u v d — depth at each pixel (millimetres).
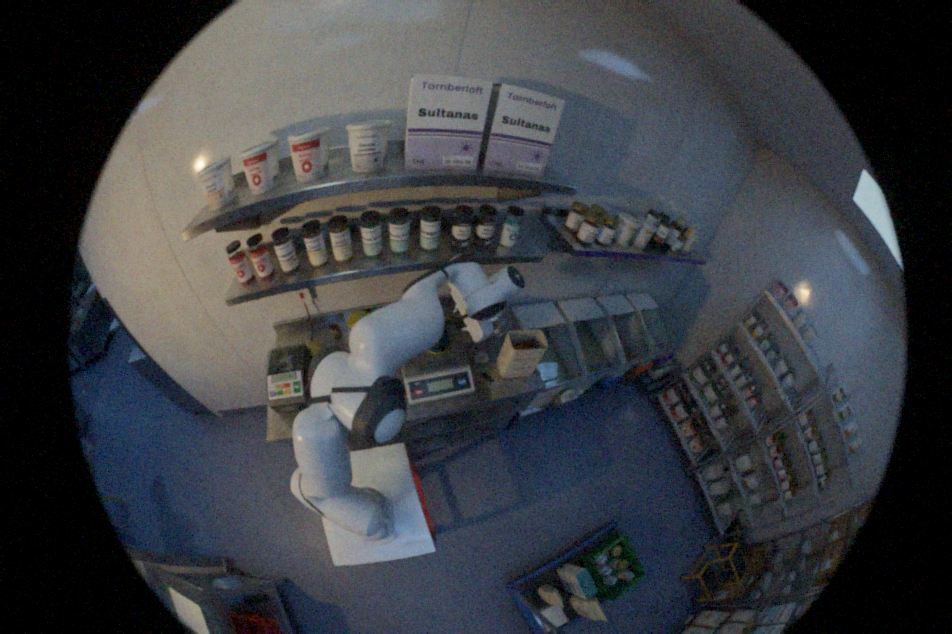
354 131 430
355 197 764
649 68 525
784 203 882
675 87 590
